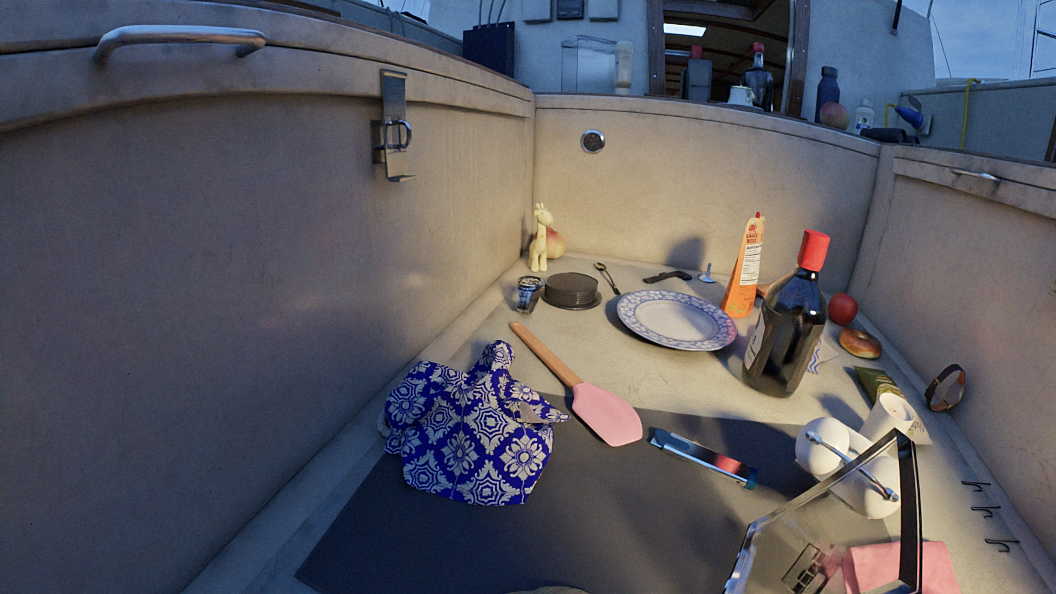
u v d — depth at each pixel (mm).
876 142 565
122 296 142
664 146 773
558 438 360
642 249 892
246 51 165
